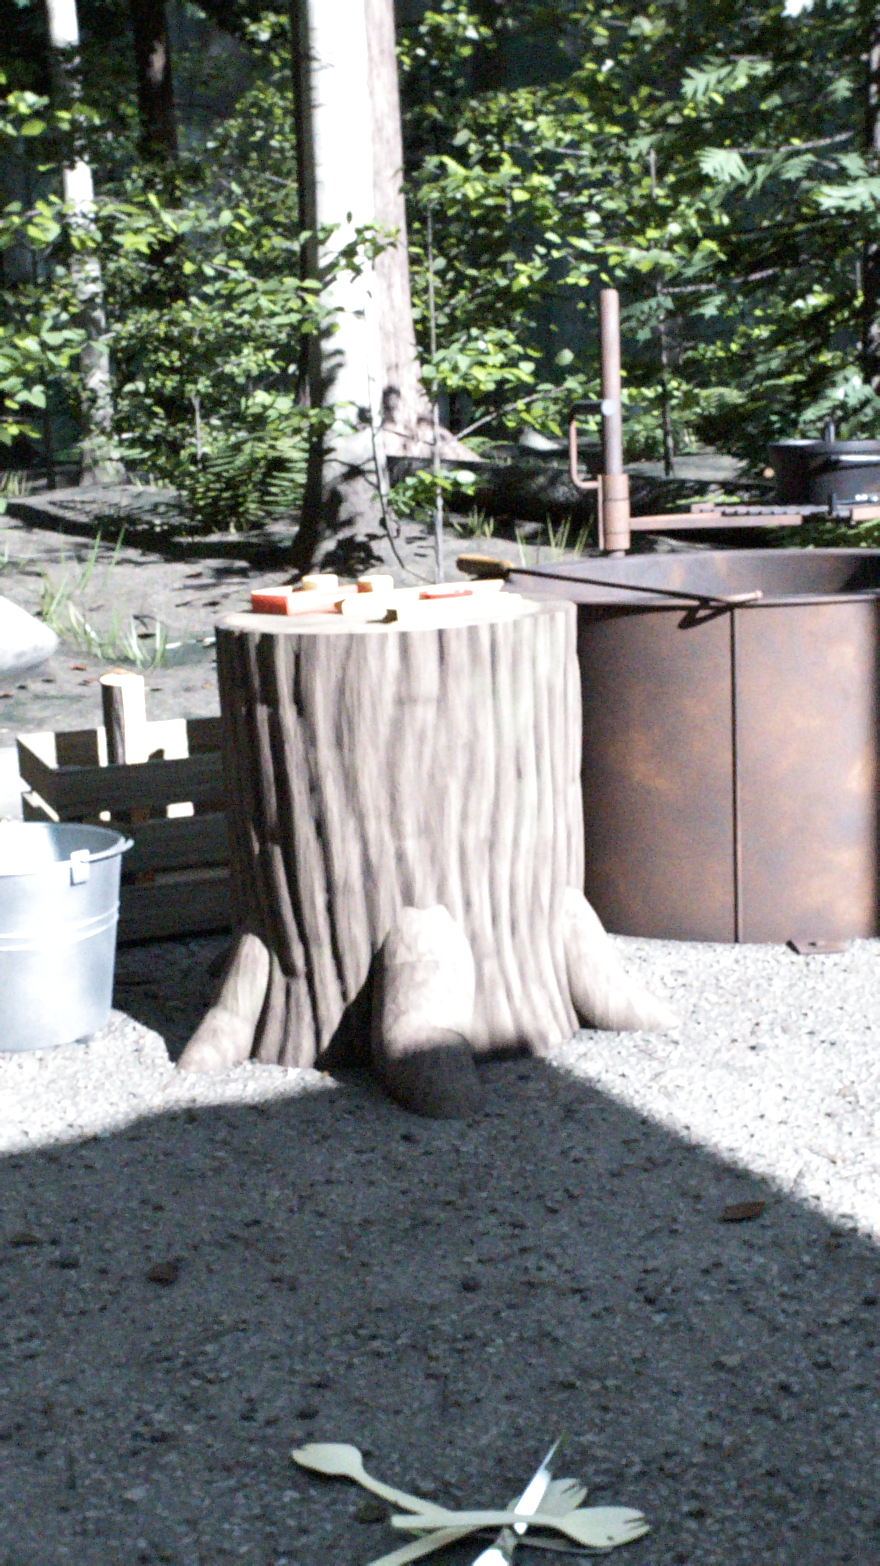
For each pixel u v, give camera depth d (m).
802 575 3.057
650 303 6.196
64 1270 1.584
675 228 5.353
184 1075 2.045
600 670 2.452
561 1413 1.321
